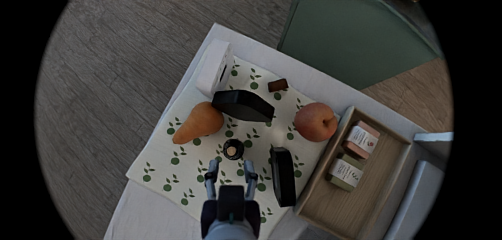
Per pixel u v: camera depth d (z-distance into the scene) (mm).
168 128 402
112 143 1125
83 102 1159
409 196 356
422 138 361
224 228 137
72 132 1138
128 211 385
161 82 1160
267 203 381
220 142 397
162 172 392
